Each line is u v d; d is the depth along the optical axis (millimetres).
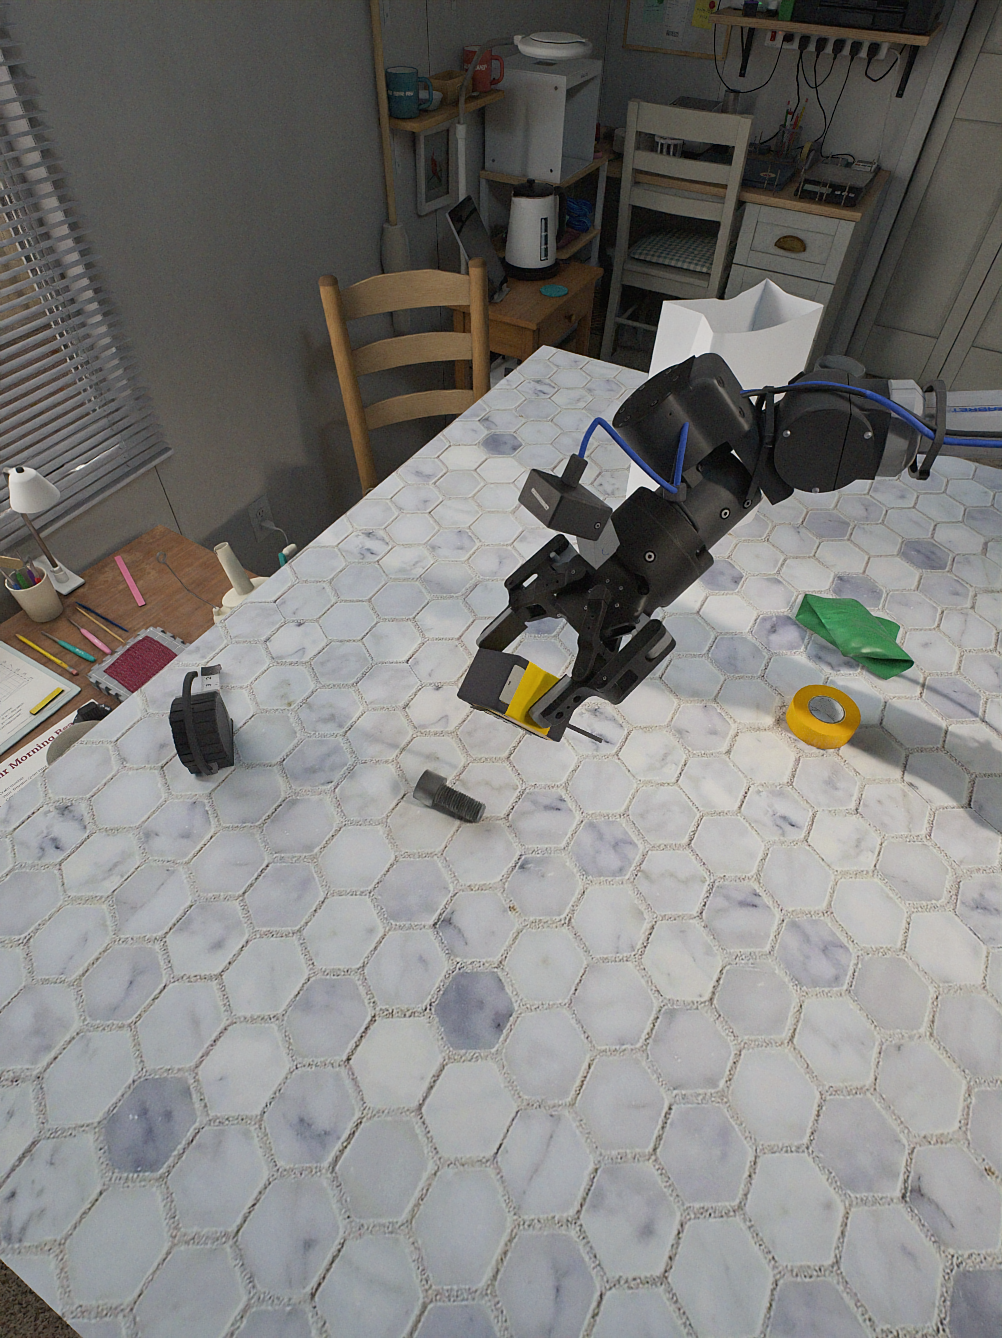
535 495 450
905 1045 563
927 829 687
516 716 496
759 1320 457
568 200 2544
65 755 724
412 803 696
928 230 2714
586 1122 526
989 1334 455
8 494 1372
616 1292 465
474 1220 488
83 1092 533
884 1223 491
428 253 2287
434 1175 504
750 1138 521
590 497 453
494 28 2159
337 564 919
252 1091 535
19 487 1192
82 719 1199
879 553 952
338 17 1665
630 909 631
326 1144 514
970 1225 491
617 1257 476
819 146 2631
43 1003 572
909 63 2417
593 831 679
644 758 734
